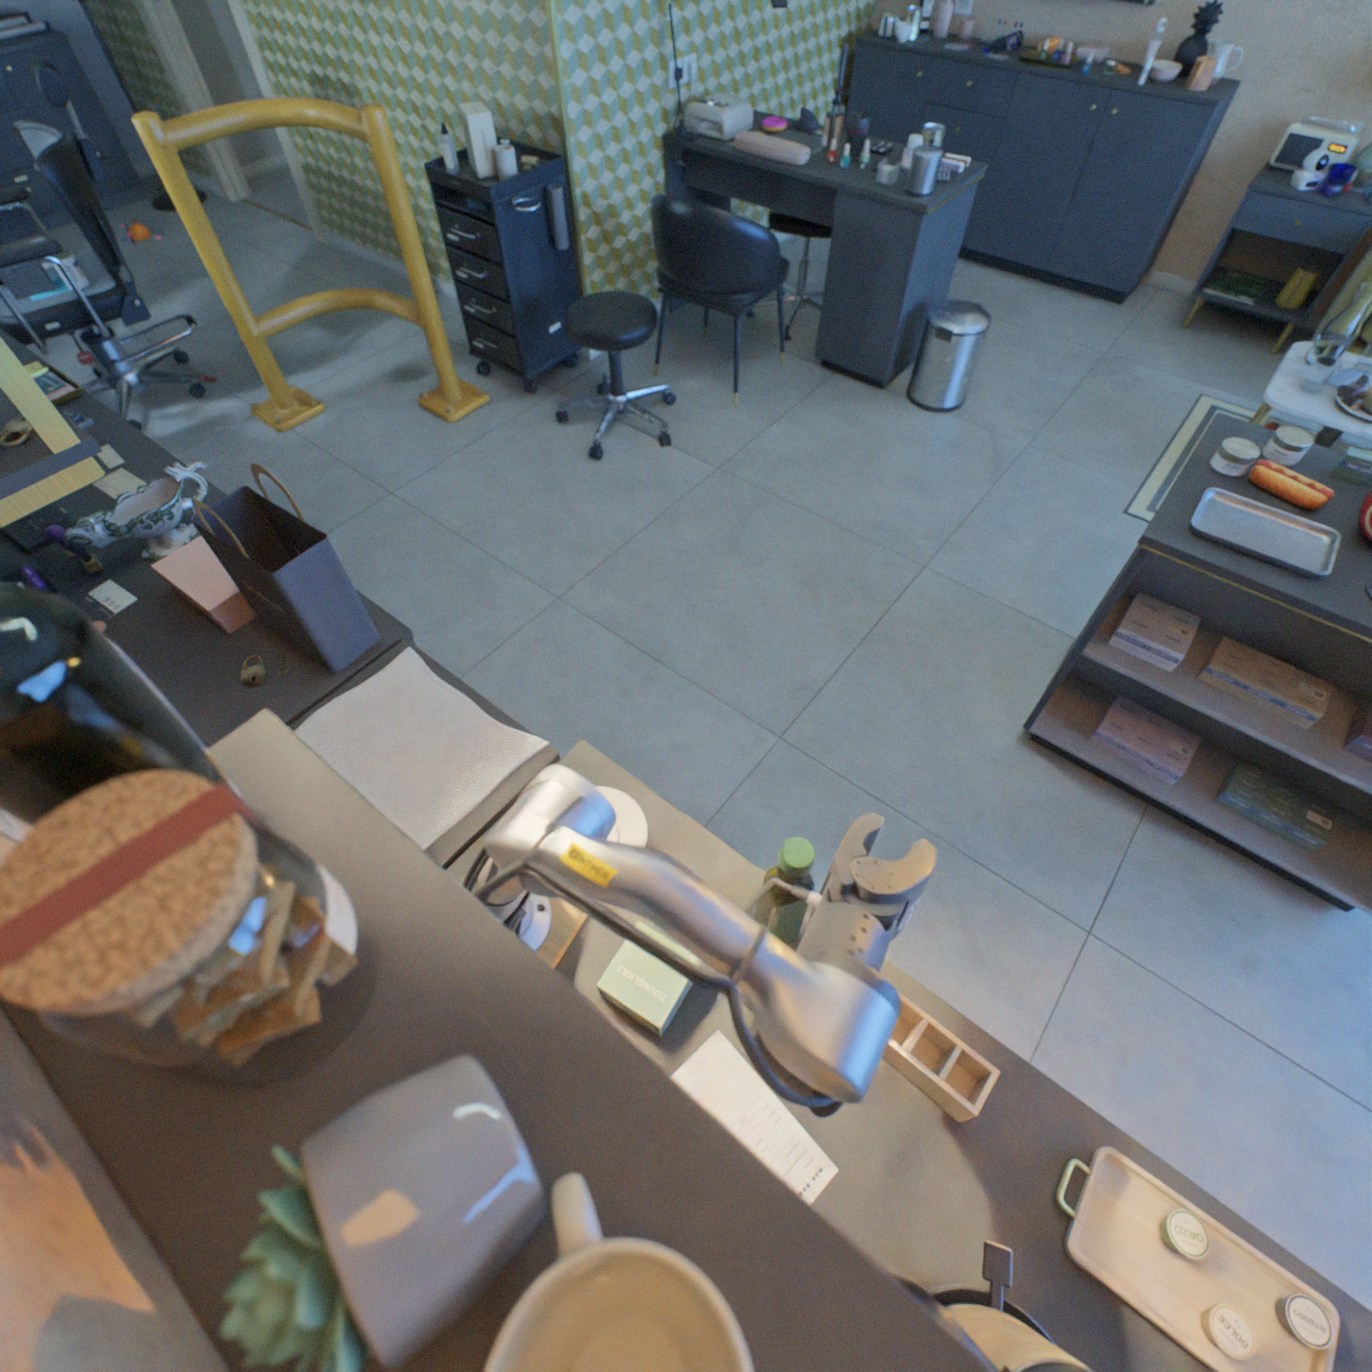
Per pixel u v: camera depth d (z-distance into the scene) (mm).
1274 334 3492
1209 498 1539
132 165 4501
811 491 2816
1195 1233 696
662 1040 832
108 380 3123
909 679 2258
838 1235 305
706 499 2794
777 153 2849
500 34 2627
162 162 2396
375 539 2677
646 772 2069
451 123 3044
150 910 250
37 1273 245
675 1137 327
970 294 3768
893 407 3154
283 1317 240
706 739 2133
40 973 237
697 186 3230
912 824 1962
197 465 1314
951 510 2739
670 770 2072
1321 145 2991
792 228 3195
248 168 4803
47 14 4194
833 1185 747
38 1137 305
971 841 1930
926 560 2577
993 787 2027
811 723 2163
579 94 2683
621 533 2681
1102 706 2068
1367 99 2945
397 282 3921
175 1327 279
